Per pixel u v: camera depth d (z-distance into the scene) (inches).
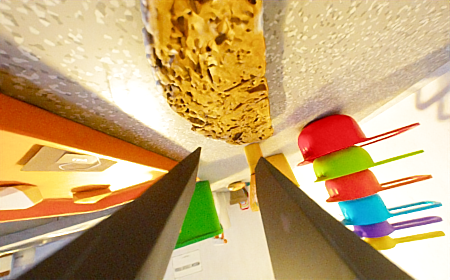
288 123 8.80
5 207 6.34
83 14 2.32
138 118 4.85
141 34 2.76
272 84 5.11
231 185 29.40
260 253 42.80
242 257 42.79
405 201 11.45
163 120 5.30
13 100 3.06
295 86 5.59
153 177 11.12
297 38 3.73
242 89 4.11
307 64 4.68
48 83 3.11
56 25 2.35
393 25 4.19
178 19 2.41
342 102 8.13
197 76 3.37
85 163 5.80
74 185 8.36
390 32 4.40
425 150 9.35
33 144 4.51
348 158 8.15
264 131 7.17
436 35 5.09
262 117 6.03
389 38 4.61
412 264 12.34
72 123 4.03
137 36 2.78
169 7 2.05
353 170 7.95
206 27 2.45
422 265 11.55
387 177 12.34
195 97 3.95
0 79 2.81
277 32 3.45
